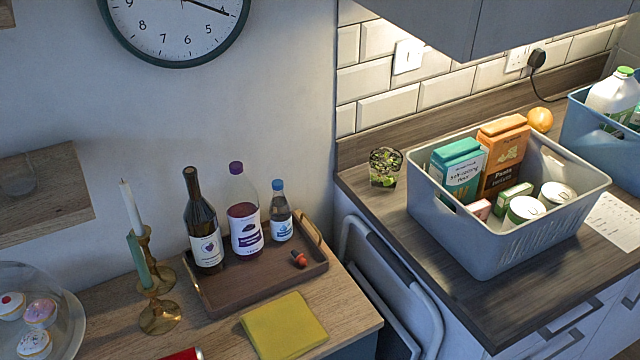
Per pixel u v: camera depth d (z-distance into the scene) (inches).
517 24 31.29
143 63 36.48
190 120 41.19
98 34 33.79
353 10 42.59
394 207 48.86
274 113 45.12
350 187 51.25
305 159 50.44
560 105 63.64
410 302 47.41
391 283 49.81
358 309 43.77
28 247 40.48
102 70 35.30
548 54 60.31
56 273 43.30
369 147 53.18
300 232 50.65
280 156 48.50
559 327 45.89
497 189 48.44
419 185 44.15
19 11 30.74
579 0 33.01
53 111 35.24
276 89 43.71
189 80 39.08
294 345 40.69
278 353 40.15
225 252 48.65
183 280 46.38
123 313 43.57
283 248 49.02
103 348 40.92
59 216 30.59
